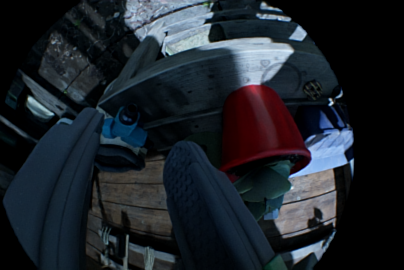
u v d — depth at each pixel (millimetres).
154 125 278
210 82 167
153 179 774
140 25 433
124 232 719
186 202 57
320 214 301
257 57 113
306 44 89
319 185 356
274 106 126
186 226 52
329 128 112
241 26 294
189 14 372
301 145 102
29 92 524
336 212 236
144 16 383
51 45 366
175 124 267
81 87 782
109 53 570
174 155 76
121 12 339
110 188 902
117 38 487
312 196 363
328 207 283
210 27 327
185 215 55
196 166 55
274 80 136
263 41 131
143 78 169
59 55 467
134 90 188
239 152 132
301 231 330
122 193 836
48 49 379
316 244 227
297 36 210
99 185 972
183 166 65
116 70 696
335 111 108
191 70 152
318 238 254
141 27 445
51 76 601
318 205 325
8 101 367
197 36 377
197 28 345
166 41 411
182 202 59
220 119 241
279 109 123
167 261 548
